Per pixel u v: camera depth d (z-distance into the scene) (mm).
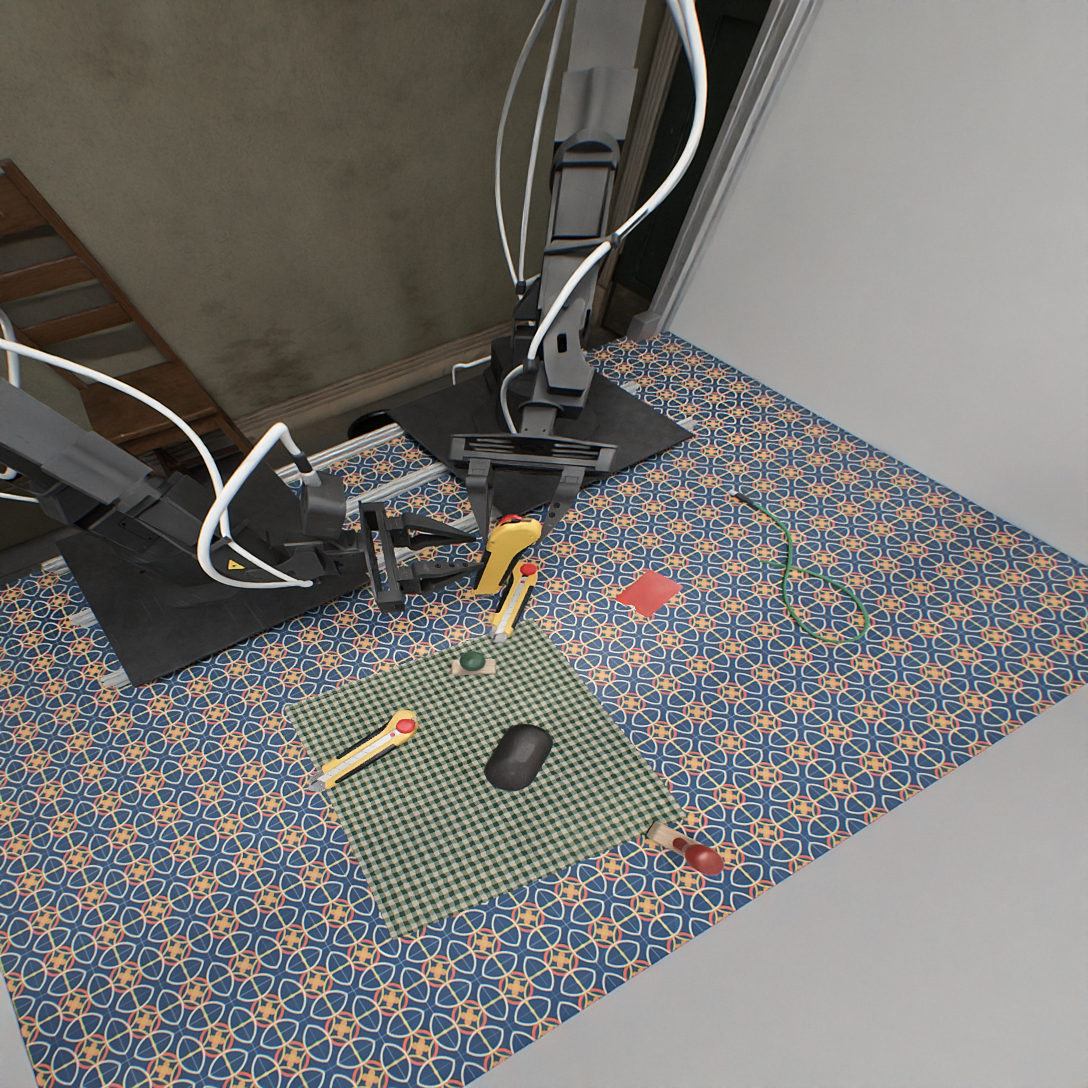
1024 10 306
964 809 353
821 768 415
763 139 450
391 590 312
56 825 429
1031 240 367
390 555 327
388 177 1117
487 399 601
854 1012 247
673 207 1347
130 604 497
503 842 402
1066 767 342
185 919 391
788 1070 235
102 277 989
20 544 1546
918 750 417
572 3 978
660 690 452
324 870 401
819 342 533
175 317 1189
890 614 473
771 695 445
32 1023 366
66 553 531
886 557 501
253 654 492
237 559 294
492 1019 352
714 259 560
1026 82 323
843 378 540
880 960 268
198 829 421
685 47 235
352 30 873
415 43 927
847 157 415
